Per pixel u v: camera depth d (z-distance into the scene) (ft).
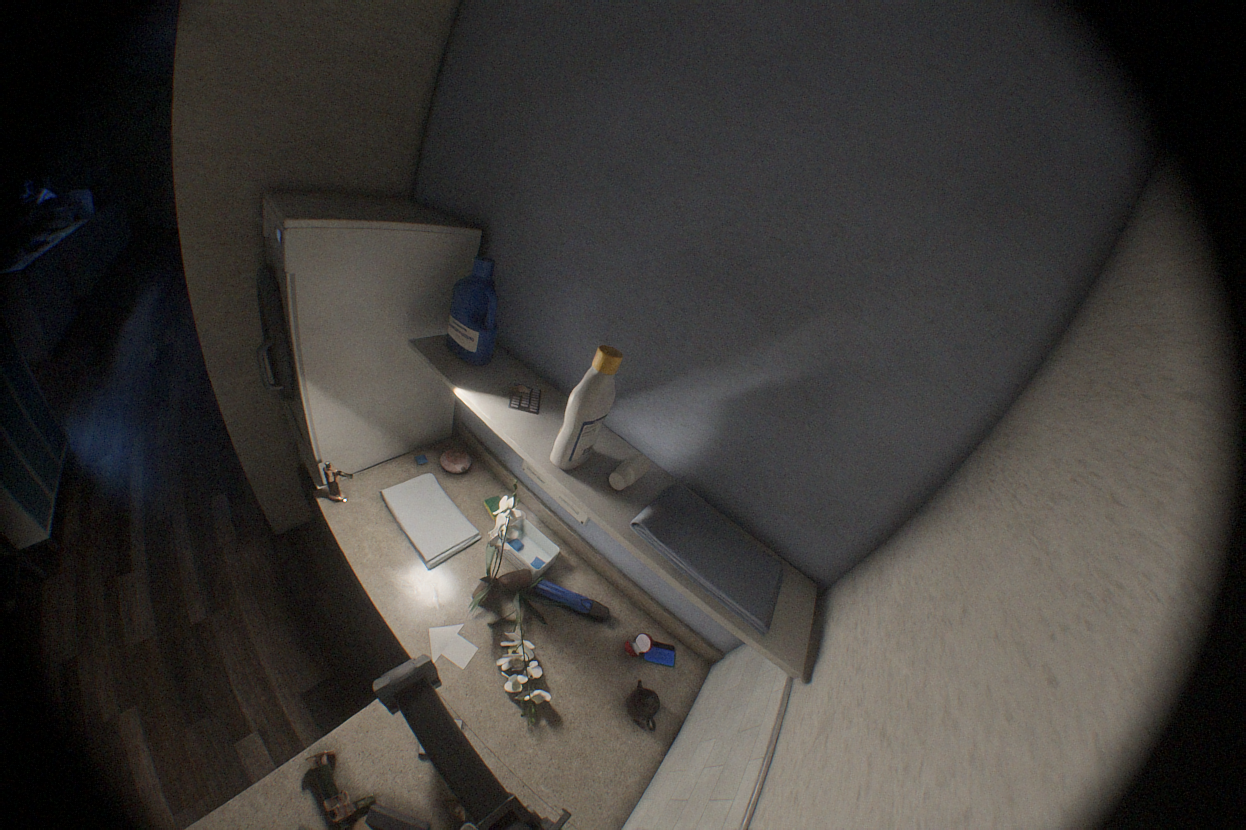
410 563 2.815
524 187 2.667
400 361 3.124
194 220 1.839
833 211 1.522
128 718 1.418
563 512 3.644
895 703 0.910
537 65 2.164
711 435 2.403
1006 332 1.156
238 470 5.016
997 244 1.060
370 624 4.325
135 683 1.751
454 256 2.918
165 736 1.613
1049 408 0.925
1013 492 0.968
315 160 2.507
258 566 4.025
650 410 2.639
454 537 3.160
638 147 2.014
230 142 1.718
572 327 2.833
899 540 1.681
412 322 2.985
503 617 2.772
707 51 1.506
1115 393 0.576
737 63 1.453
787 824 0.831
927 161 1.132
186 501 3.959
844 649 1.482
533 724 2.037
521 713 2.083
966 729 0.566
